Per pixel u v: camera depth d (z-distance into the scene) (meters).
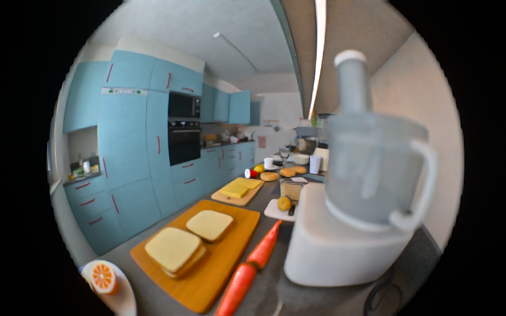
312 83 0.580
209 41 1.081
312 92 0.729
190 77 1.456
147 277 0.105
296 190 0.491
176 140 1.936
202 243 0.217
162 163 1.315
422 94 0.072
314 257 0.117
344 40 0.186
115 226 0.650
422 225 0.068
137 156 0.987
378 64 0.211
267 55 1.520
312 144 1.107
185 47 1.089
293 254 0.145
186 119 1.585
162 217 1.298
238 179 0.609
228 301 0.100
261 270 0.180
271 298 0.120
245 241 0.237
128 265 0.104
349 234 0.112
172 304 0.076
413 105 0.121
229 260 0.185
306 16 0.143
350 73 0.121
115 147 0.724
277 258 0.208
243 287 0.128
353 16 0.081
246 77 2.423
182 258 0.149
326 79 0.492
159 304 0.063
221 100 2.658
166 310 0.058
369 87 0.354
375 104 0.336
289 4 0.113
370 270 0.086
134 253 0.131
